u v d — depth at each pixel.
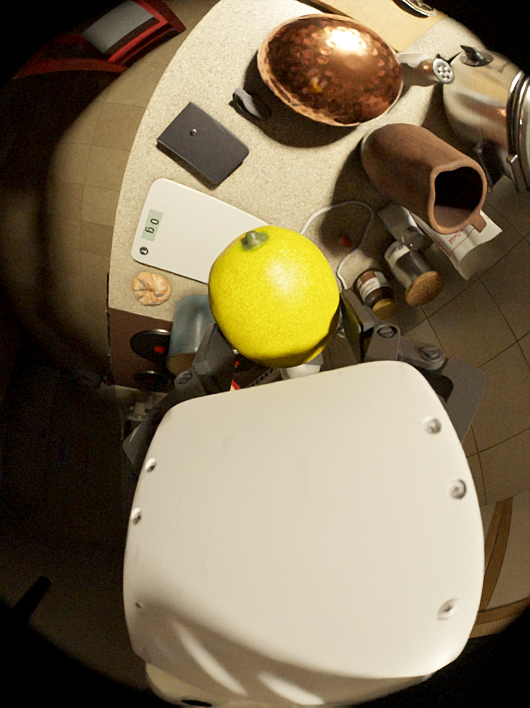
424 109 0.162
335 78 0.111
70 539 1.364
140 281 0.402
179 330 0.439
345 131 0.225
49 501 1.516
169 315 0.534
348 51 0.077
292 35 0.070
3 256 0.863
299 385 0.072
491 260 0.243
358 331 0.099
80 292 1.438
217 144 0.223
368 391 0.060
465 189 0.169
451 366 0.071
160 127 0.194
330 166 0.278
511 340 0.245
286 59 0.099
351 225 0.376
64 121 0.418
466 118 0.116
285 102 0.161
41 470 1.600
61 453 1.898
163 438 0.069
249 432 0.060
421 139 0.144
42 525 1.229
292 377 0.484
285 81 0.127
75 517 1.635
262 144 0.244
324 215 0.357
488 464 0.231
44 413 1.996
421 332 0.425
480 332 0.305
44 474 1.601
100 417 2.603
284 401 0.067
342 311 0.130
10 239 0.800
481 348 0.300
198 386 0.099
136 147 0.209
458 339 0.346
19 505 1.140
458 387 0.063
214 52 0.110
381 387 0.060
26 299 1.296
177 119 0.183
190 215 0.313
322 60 0.093
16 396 1.798
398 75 0.093
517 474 0.170
